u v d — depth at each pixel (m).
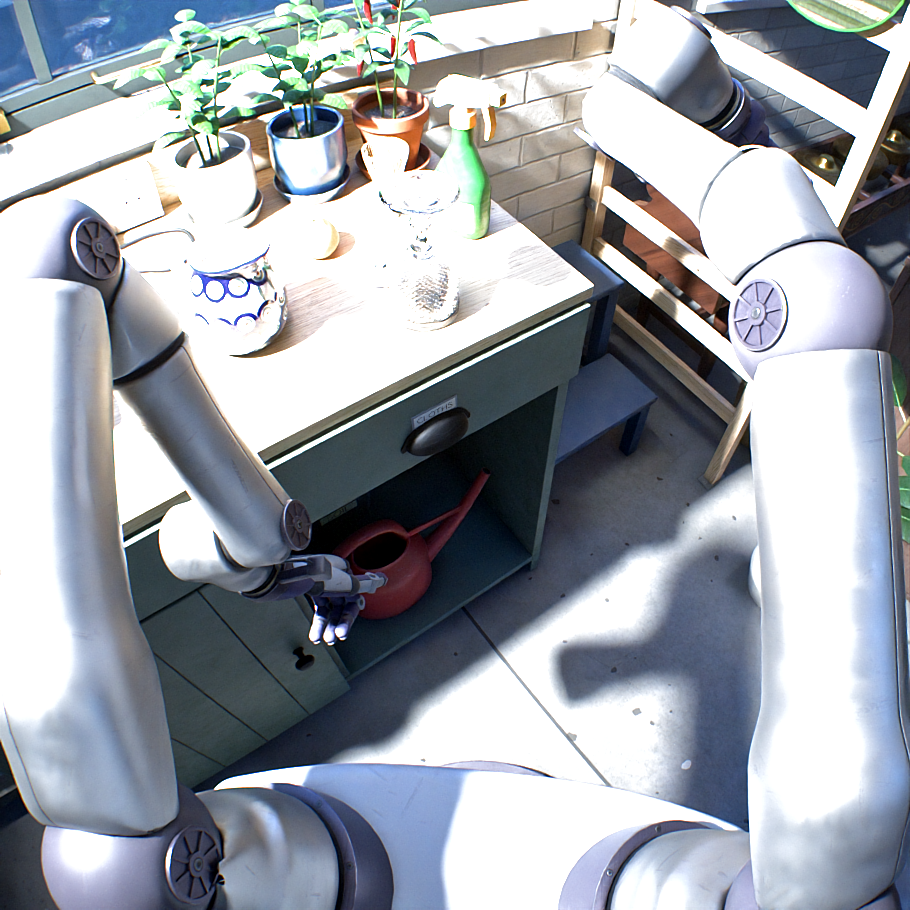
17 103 0.723
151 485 0.603
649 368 1.985
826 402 0.330
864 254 2.553
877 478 0.326
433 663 1.353
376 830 0.479
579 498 1.668
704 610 1.510
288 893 0.349
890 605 0.319
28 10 0.658
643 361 2.000
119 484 0.597
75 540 0.306
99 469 0.332
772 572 0.345
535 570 1.527
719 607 1.519
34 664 0.271
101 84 0.795
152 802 0.293
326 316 0.781
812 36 1.763
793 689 0.324
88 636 0.295
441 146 1.212
